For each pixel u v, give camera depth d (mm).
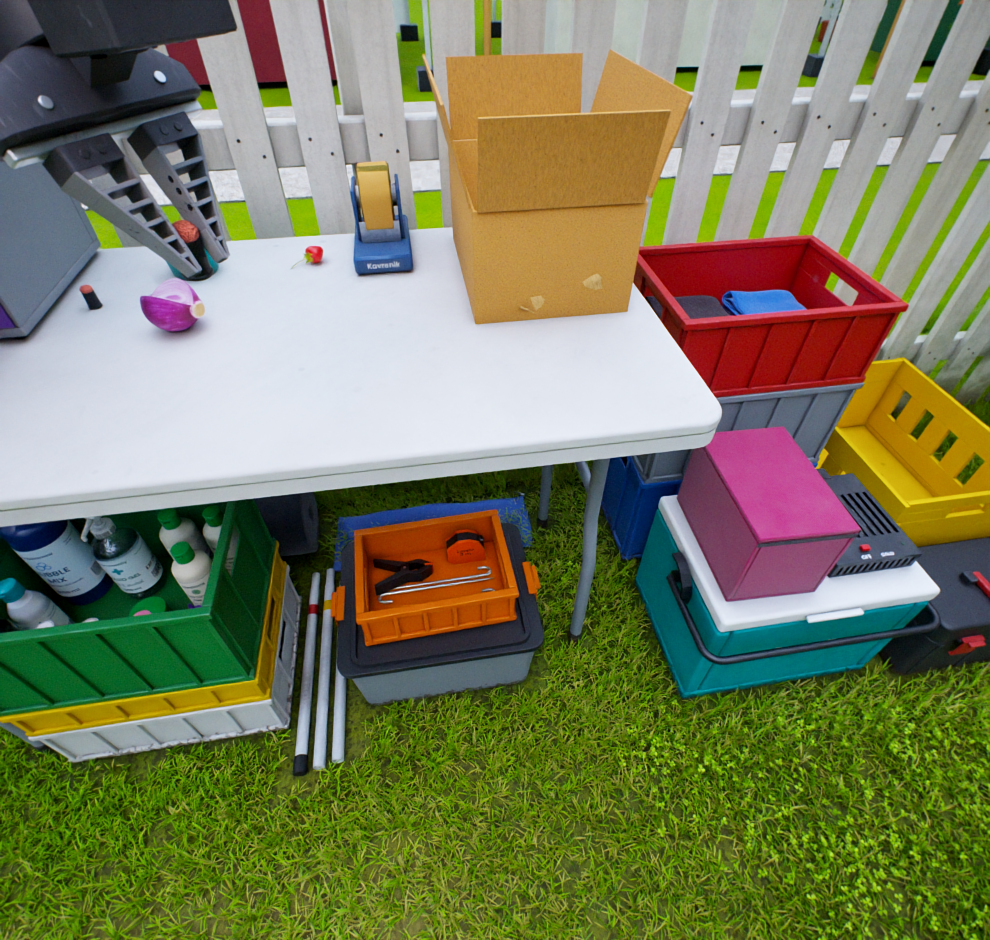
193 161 322
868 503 1042
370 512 1463
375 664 970
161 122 308
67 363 699
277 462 573
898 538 983
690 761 1027
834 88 1026
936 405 1382
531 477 1562
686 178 1097
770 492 879
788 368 1009
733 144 1085
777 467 919
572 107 872
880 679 1154
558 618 1233
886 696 1104
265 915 879
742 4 914
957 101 1095
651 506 1230
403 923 873
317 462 574
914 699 1120
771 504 861
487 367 694
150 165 316
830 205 1186
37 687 846
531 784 1009
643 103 711
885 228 1245
